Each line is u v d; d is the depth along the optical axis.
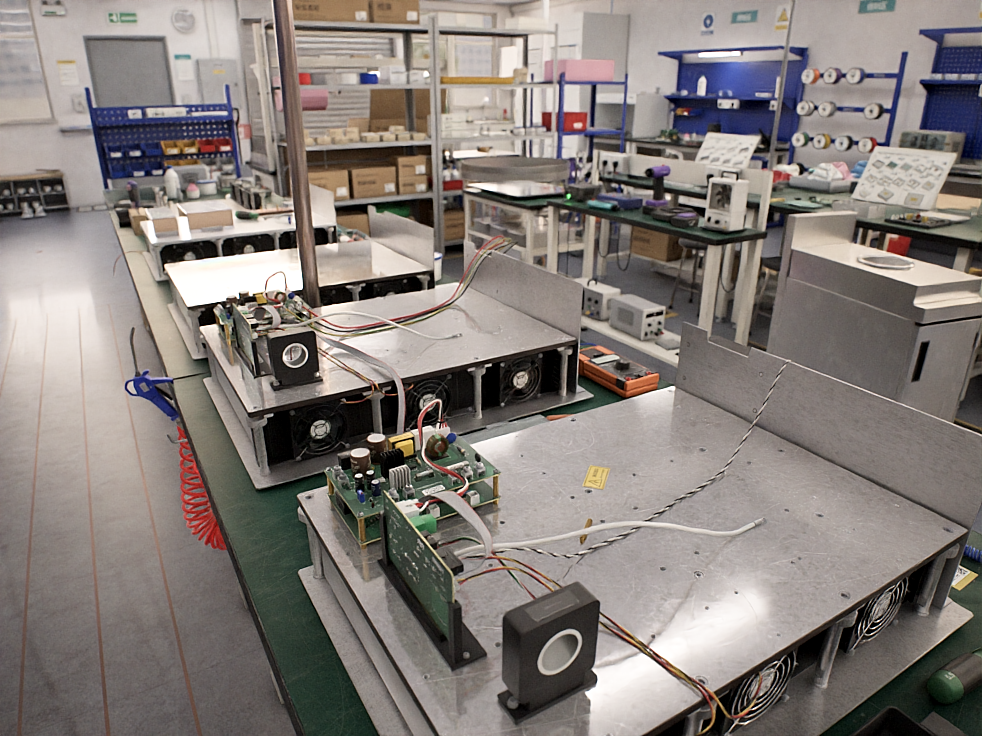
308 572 0.826
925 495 0.746
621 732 0.487
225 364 1.151
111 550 2.130
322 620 0.750
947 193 5.869
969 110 5.532
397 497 0.691
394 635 0.578
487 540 0.570
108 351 3.781
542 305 1.345
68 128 8.234
